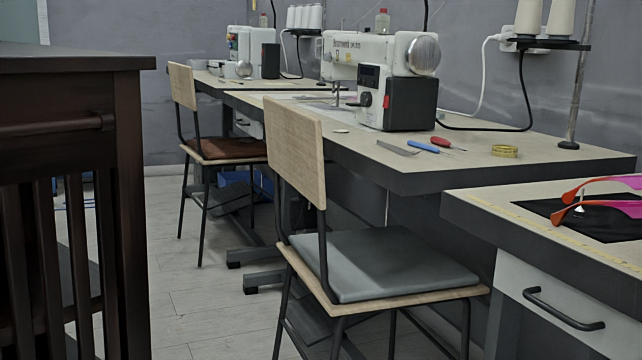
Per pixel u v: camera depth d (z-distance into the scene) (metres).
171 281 2.184
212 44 3.643
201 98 3.703
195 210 3.045
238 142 2.492
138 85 1.142
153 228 2.748
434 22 1.787
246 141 2.507
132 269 1.220
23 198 1.429
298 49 2.878
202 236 2.284
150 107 3.587
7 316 1.095
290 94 1.939
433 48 1.204
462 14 1.657
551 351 1.423
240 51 2.456
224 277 2.239
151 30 3.471
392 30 2.024
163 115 3.632
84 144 1.081
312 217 1.481
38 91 0.995
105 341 1.218
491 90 1.564
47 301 1.088
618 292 0.545
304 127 1.016
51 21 3.241
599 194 0.810
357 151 1.044
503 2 1.497
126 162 1.156
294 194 2.353
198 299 2.049
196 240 2.616
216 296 2.078
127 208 1.180
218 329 1.850
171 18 3.501
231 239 2.647
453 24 1.699
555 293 0.645
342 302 1.082
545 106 1.387
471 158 1.025
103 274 1.173
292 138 1.100
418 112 1.266
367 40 1.319
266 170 2.633
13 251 1.018
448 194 0.787
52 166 1.041
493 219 0.704
